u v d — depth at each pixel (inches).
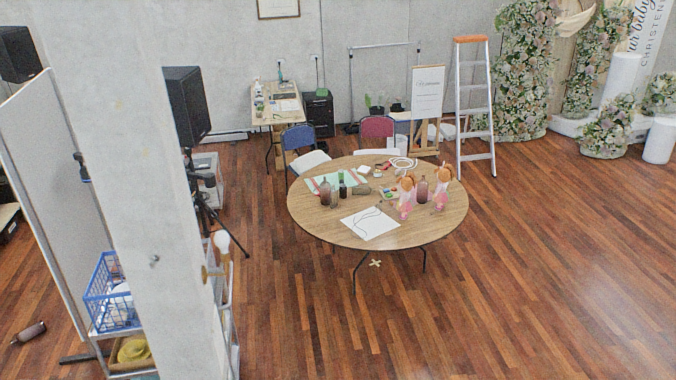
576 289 158.42
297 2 245.78
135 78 54.58
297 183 165.62
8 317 156.83
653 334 141.42
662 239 179.46
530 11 227.15
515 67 236.68
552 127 264.72
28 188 116.15
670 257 170.58
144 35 56.38
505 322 147.22
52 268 123.23
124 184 60.83
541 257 172.95
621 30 232.91
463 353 137.76
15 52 213.59
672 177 217.60
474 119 251.54
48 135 129.70
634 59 233.73
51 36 51.02
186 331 74.92
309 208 152.00
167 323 73.46
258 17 245.92
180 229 65.51
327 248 181.83
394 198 154.73
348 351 139.80
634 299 153.70
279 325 149.39
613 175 221.00
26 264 180.18
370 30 258.42
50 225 124.84
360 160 179.08
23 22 230.38
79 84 53.90
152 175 60.85
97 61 53.01
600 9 234.35
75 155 131.06
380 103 280.64
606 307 151.14
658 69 300.60
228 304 106.92
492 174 224.17
